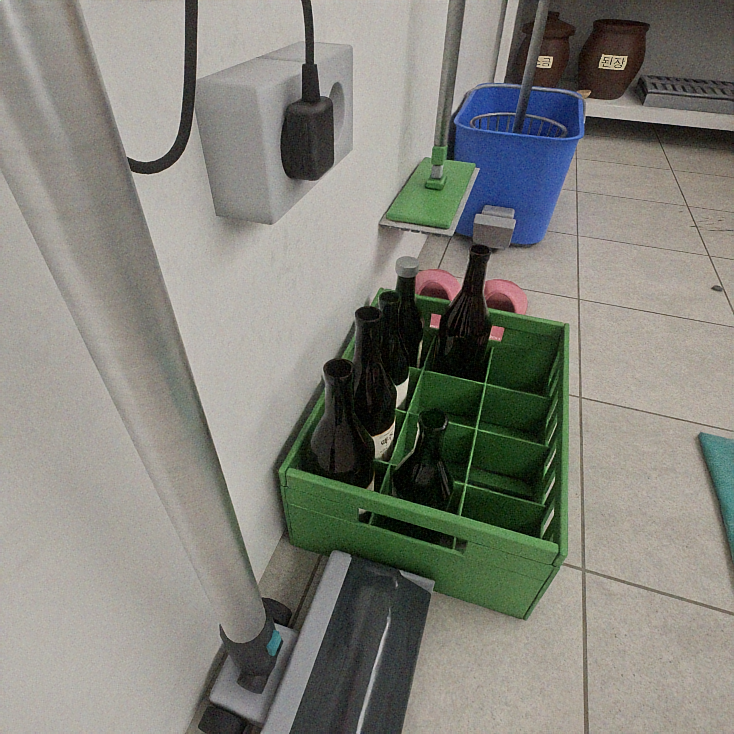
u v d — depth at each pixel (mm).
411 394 728
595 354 858
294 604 528
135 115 227
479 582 496
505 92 1315
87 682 287
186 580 378
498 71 1722
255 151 271
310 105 271
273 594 535
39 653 245
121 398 185
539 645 503
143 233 155
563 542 428
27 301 195
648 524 610
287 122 277
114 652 307
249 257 361
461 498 536
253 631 358
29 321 198
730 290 1028
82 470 245
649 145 1750
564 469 487
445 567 498
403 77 657
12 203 181
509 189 1052
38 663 246
